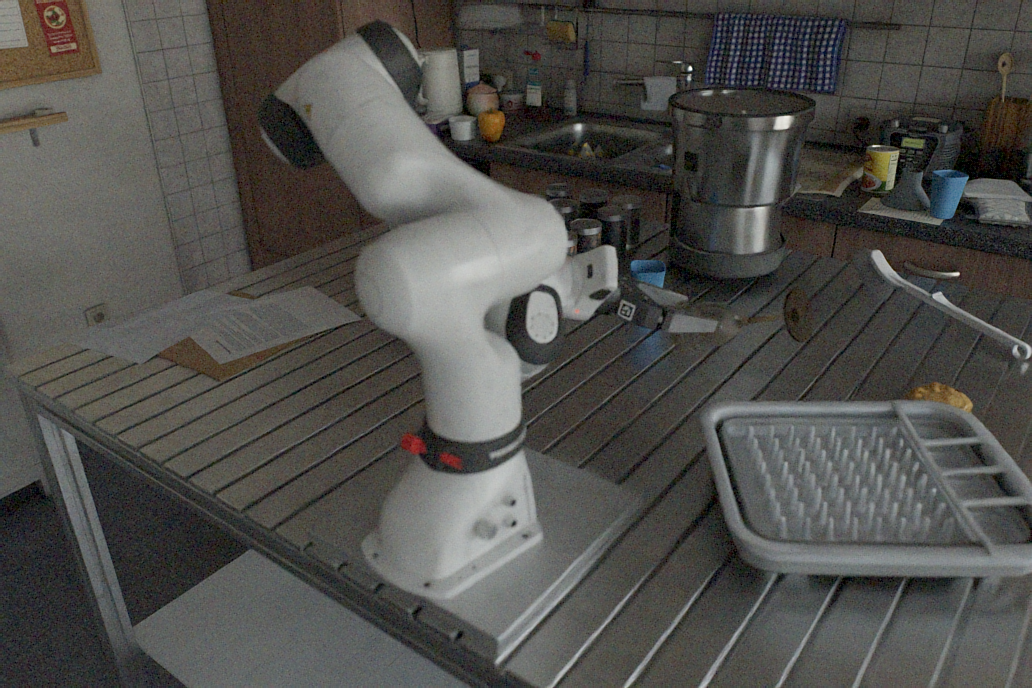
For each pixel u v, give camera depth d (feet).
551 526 3.326
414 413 4.204
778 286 5.555
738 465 3.566
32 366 4.702
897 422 3.708
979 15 7.099
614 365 4.620
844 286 5.540
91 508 5.181
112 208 9.762
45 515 8.192
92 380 4.555
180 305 5.384
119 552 7.699
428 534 2.996
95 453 9.130
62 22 8.763
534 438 3.990
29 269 9.171
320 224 10.328
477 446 3.043
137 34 9.457
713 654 2.818
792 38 7.909
